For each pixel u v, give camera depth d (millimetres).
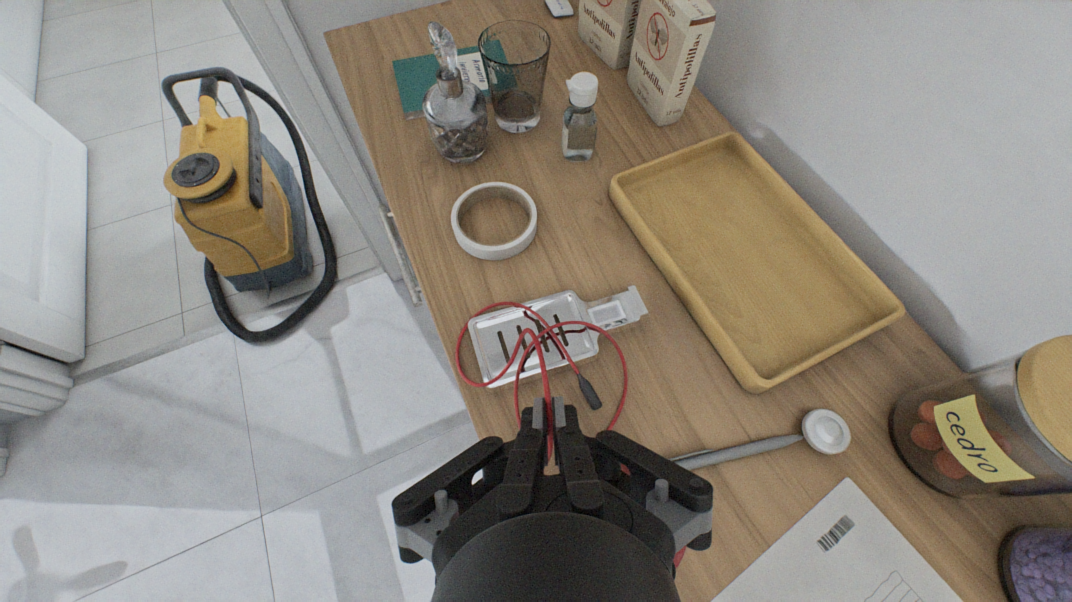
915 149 382
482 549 117
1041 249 330
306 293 1338
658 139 537
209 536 1040
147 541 1035
